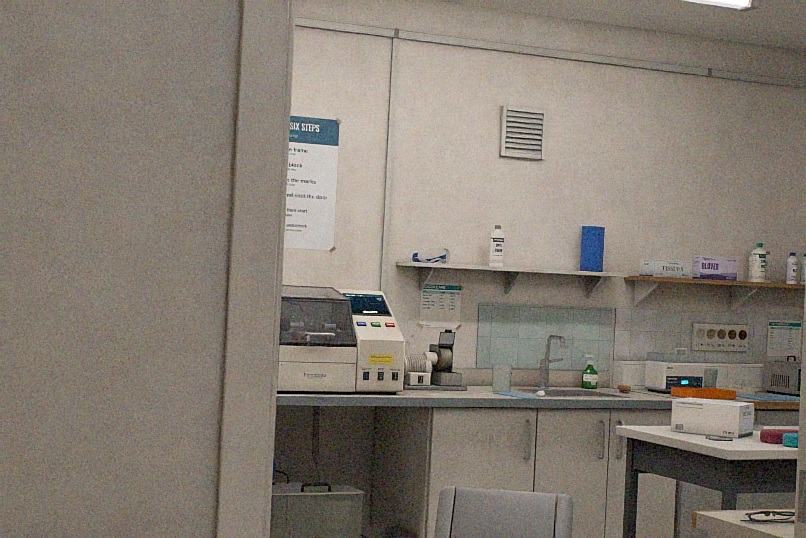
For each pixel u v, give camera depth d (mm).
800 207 7358
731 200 7182
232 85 1880
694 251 7094
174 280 1851
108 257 1816
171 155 1848
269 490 2046
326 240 6297
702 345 7093
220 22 1872
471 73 6580
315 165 6272
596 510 6159
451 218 6547
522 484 6010
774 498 6545
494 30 6626
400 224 6443
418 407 5953
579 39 6812
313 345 6002
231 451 1872
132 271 1828
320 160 6281
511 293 6678
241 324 1876
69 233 1795
